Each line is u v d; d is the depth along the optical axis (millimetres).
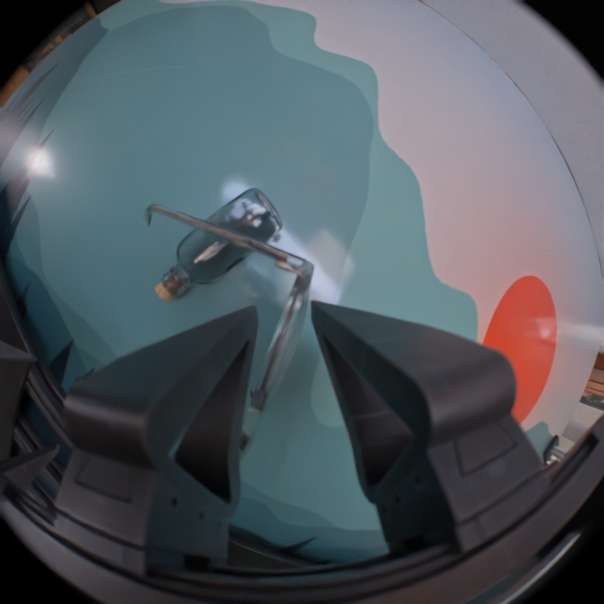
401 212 195
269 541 199
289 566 167
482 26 156
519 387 239
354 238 191
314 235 186
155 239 167
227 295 179
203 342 52
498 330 222
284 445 193
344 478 205
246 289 181
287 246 183
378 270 195
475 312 214
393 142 191
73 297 156
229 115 168
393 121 190
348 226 189
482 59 210
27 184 129
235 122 169
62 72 107
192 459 51
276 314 185
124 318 167
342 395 68
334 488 204
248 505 192
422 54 191
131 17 114
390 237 195
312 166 182
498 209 215
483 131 209
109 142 150
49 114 120
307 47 171
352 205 189
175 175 166
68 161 141
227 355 60
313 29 169
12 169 116
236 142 171
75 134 138
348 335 56
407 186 195
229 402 65
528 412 252
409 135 193
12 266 134
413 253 199
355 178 188
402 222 196
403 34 185
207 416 61
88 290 159
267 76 169
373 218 192
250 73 166
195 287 175
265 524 197
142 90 149
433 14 191
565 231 249
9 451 102
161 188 165
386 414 61
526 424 254
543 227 234
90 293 160
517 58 164
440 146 199
